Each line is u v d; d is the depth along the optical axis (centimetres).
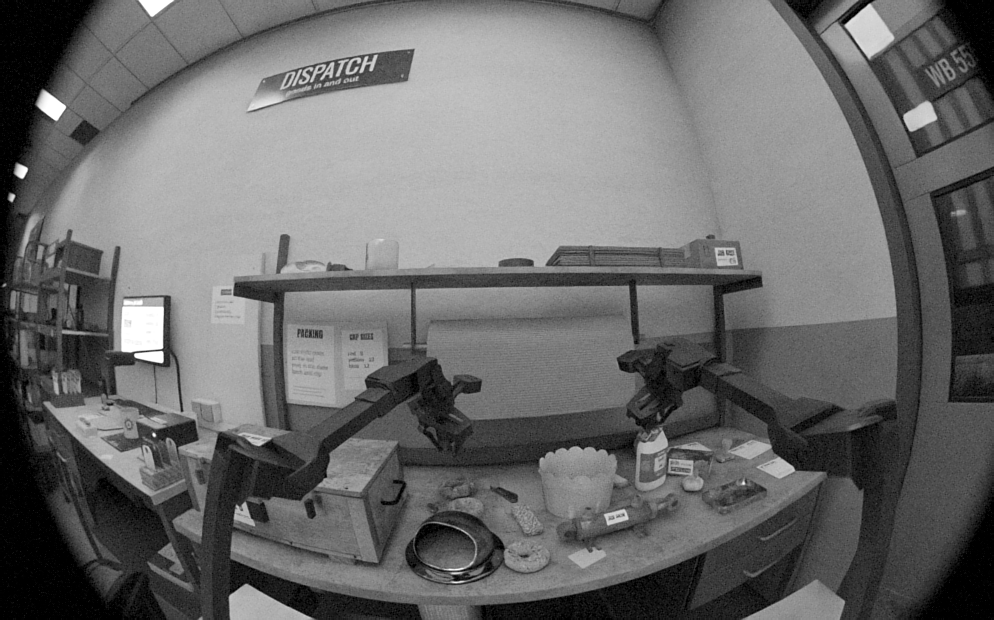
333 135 102.7
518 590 36.0
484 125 110.9
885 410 11.8
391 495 54.9
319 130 102.1
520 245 106.3
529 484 78.4
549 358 78.7
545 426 99.4
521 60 118.4
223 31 83.9
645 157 118.8
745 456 71.8
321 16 109.6
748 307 104.3
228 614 8.7
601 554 44.3
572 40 124.9
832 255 63.5
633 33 133.1
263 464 18.6
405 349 80.8
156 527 48.8
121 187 78.6
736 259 89.1
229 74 98.7
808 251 73.4
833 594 14.9
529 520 57.5
